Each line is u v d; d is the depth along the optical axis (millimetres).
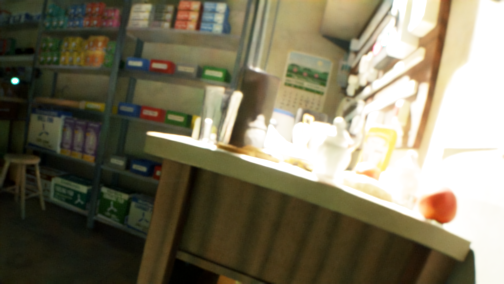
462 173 284
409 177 329
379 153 484
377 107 674
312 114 835
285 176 339
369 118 701
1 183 2167
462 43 290
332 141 334
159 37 1790
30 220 2183
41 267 1603
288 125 1002
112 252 1959
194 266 1998
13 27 2365
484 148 238
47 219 2268
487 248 211
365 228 353
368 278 365
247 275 455
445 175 329
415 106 438
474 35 256
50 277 1531
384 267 350
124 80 2148
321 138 621
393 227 287
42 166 2654
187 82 1769
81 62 1978
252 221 432
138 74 1847
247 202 429
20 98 2385
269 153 405
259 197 418
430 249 277
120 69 1829
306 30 1474
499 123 209
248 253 448
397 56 558
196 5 1517
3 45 2477
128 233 2324
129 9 1680
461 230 267
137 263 1882
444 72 351
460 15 289
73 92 2389
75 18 1895
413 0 406
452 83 324
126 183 2379
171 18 1608
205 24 1532
